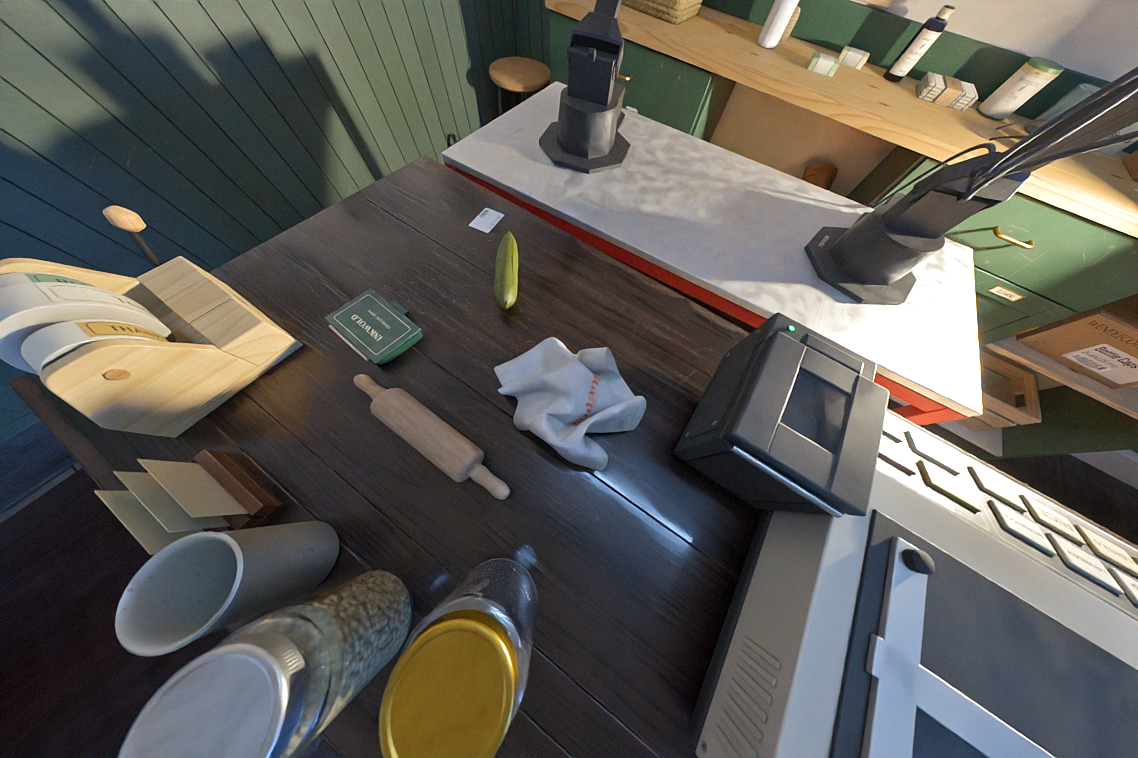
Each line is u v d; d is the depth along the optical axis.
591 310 0.403
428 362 0.349
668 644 0.254
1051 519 0.253
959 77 0.841
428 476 0.295
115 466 0.276
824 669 0.179
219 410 0.305
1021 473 1.362
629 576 0.274
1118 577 0.228
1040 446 1.184
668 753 0.226
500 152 0.571
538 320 0.388
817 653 0.182
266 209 1.020
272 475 0.284
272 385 0.321
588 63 0.477
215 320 0.292
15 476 0.949
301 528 0.239
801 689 0.174
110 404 0.239
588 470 0.312
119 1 0.637
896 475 0.238
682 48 0.852
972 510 0.236
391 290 0.389
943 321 0.477
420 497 0.287
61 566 0.930
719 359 0.387
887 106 0.784
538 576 0.267
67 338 0.217
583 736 0.226
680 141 0.646
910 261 0.437
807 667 0.178
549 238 0.456
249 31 0.792
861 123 0.769
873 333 0.453
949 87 0.788
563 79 1.104
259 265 0.387
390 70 1.088
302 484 0.283
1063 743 0.171
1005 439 1.297
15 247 0.693
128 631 0.164
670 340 0.393
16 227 0.682
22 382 0.300
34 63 0.603
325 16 0.887
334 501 0.279
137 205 0.800
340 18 0.916
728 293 0.466
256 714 0.133
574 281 0.423
